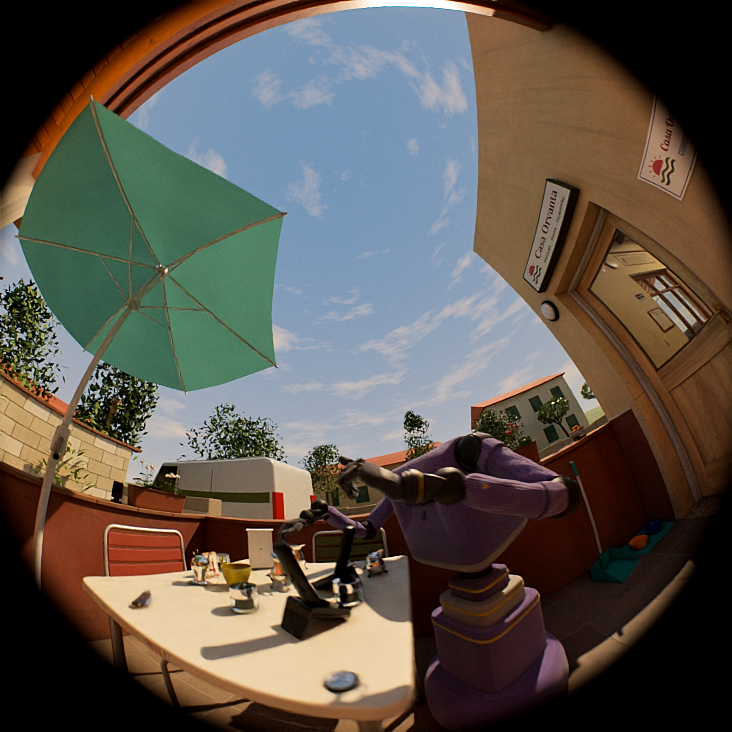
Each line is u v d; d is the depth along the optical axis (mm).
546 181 967
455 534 479
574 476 944
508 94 770
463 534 464
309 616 219
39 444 769
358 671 108
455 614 409
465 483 303
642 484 617
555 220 1072
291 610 243
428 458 629
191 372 1577
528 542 828
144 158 404
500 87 775
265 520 1338
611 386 996
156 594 201
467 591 445
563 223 1014
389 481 317
